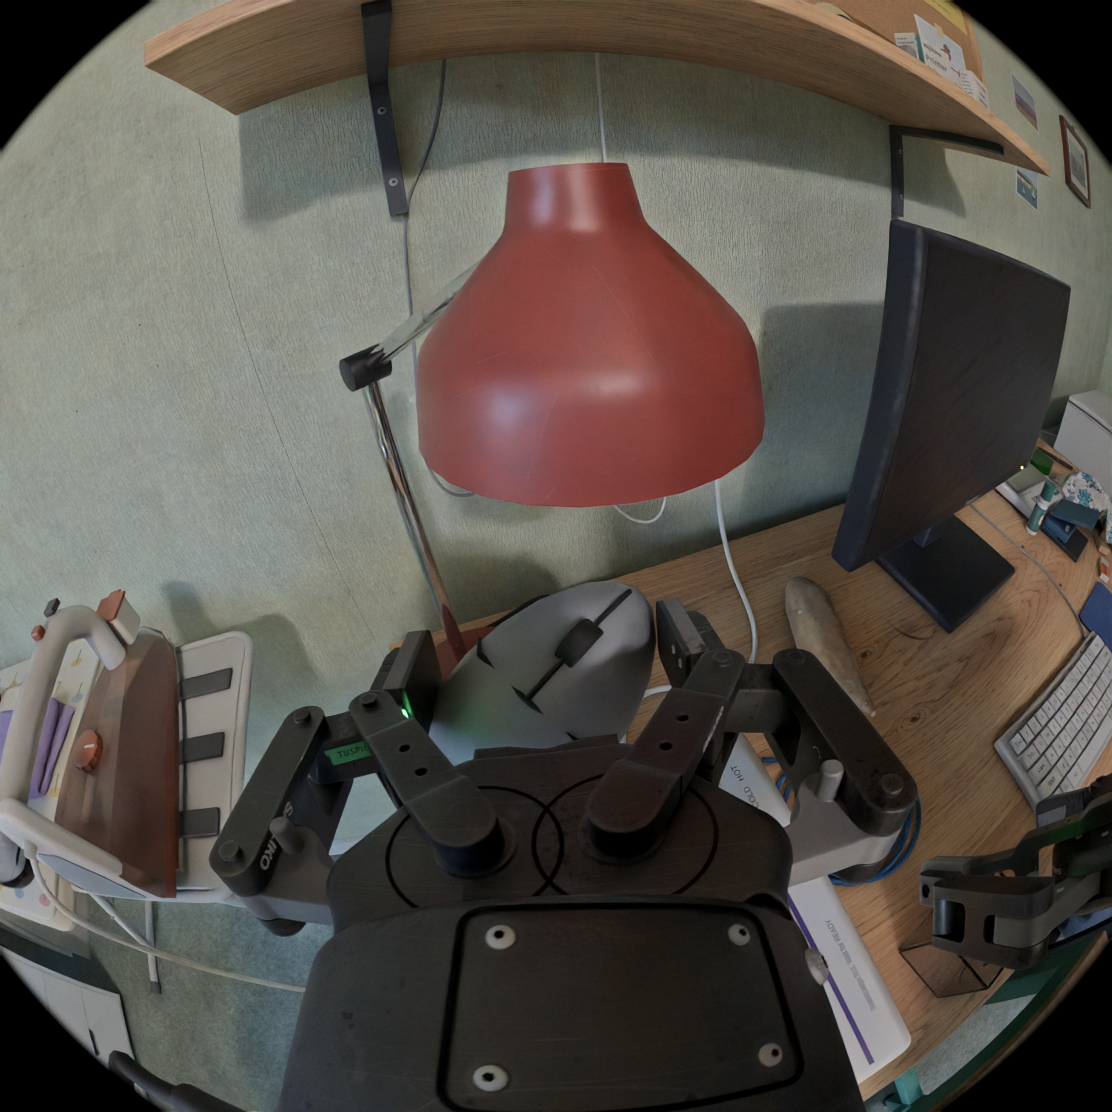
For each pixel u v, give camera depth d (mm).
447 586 607
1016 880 65
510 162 337
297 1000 679
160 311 309
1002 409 386
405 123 288
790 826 75
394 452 332
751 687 115
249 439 418
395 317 399
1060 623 418
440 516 544
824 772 78
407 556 562
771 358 540
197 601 501
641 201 388
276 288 344
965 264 243
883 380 312
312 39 141
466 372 124
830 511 653
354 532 521
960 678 413
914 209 437
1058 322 347
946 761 349
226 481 433
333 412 434
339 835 960
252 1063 500
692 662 128
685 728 91
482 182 344
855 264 480
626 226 118
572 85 298
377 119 270
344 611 581
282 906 70
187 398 368
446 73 265
